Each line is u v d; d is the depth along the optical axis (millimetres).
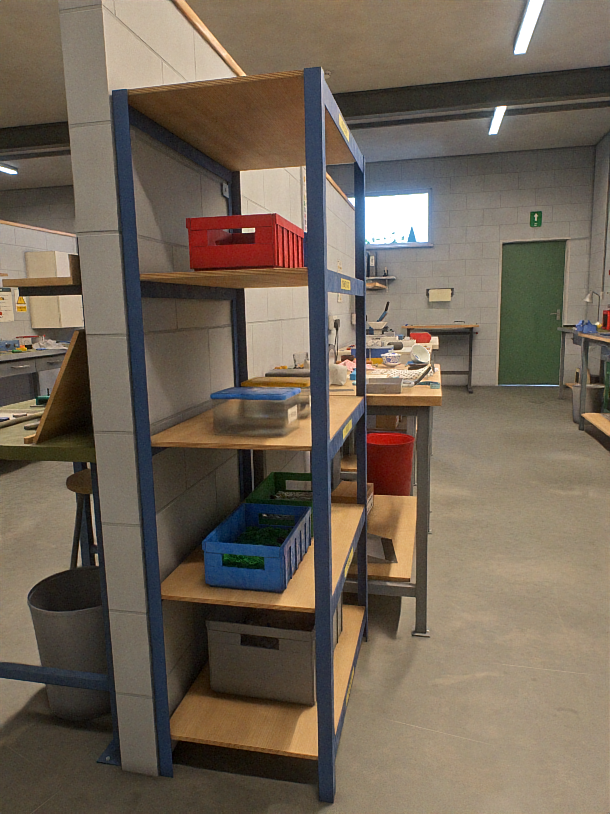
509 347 8569
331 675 1379
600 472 4148
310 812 1408
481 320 8488
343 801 1437
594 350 7752
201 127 1489
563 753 1574
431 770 1527
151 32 1438
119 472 1401
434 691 1839
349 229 4729
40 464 4738
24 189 9683
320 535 1323
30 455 1459
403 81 5445
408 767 1538
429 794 1452
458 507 3501
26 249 5544
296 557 1533
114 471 1404
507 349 8579
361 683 1886
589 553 2819
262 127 1501
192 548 1726
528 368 8561
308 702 1594
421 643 2102
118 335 1343
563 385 7290
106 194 1293
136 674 1487
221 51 1873
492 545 2939
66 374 1440
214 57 1843
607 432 4670
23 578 2696
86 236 1320
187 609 1697
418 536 2096
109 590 1463
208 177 1808
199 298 1721
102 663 1727
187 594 1441
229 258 1319
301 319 3085
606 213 7220
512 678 1893
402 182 8408
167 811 1421
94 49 1246
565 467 4294
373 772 1525
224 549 1443
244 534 1677
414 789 1468
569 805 1411
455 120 6470
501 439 5228
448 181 8275
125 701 1508
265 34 4448
